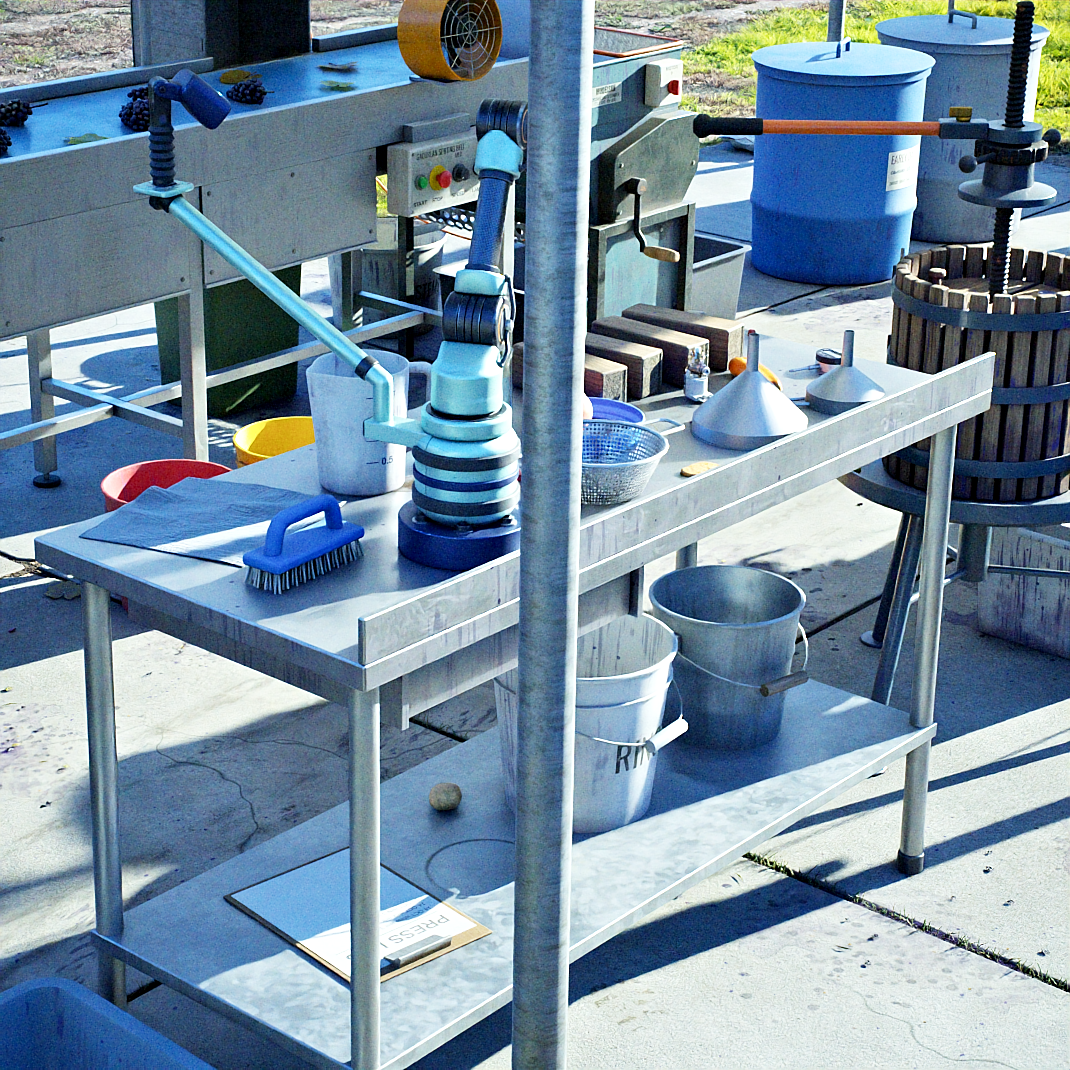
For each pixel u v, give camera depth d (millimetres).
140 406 5564
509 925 3386
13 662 4826
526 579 2434
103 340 6866
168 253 5144
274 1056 3560
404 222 6604
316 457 3465
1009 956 3857
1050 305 4230
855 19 11739
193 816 4238
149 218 5079
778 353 3973
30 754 4453
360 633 2787
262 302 6244
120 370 6610
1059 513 4262
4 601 5112
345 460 3298
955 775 4434
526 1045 2618
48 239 4888
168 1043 3169
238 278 5313
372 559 3106
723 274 6857
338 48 6164
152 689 4717
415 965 3279
